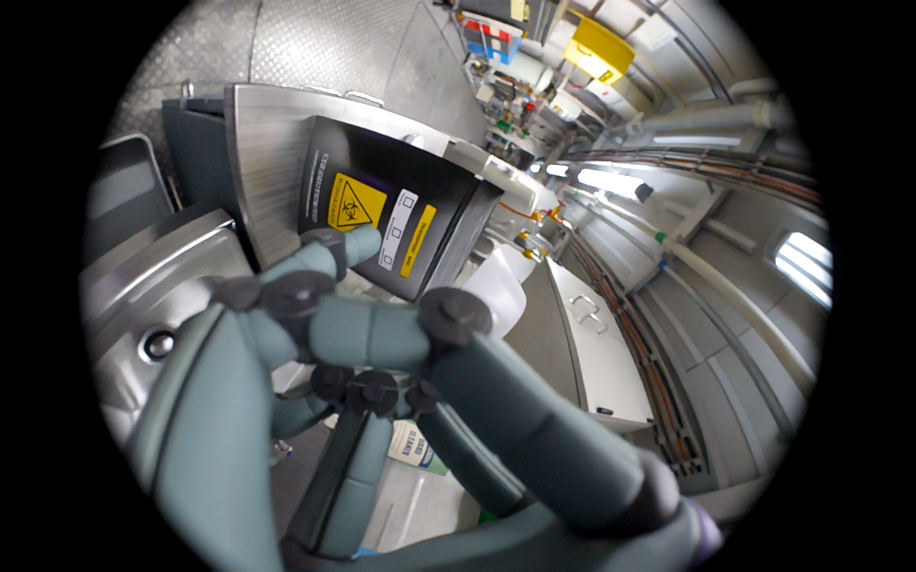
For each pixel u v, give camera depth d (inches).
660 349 20.83
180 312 3.96
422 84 46.57
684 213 21.54
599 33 18.35
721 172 11.12
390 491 8.56
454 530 7.23
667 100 23.11
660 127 25.52
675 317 20.09
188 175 4.76
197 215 3.39
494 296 9.71
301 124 4.26
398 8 16.71
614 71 24.87
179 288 3.81
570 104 54.94
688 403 11.44
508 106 113.72
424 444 9.95
